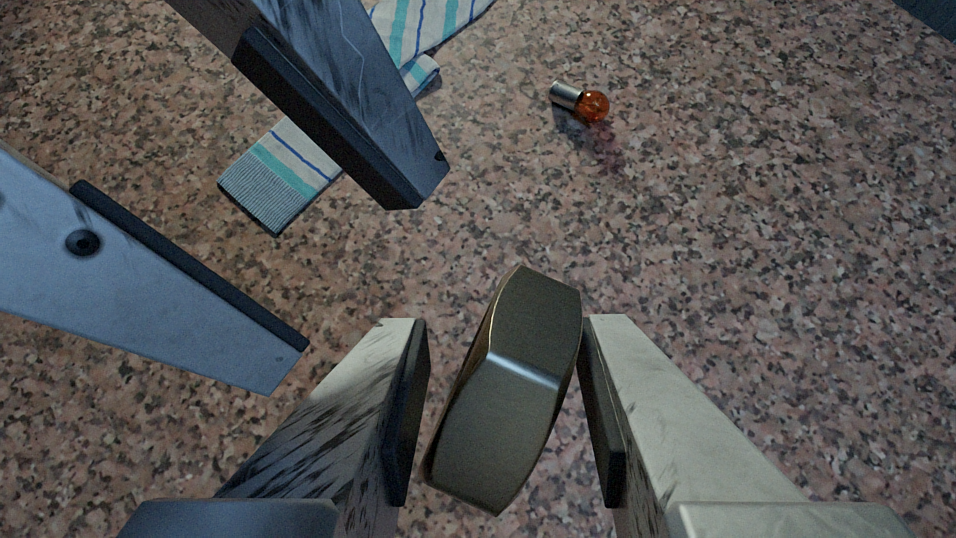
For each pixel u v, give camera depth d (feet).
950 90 1.191
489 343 0.233
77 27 1.305
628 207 1.115
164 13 1.313
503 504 0.237
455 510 0.934
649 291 1.055
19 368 1.034
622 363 0.250
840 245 1.078
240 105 1.220
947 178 1.121
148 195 1.150
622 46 1.250
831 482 0.936
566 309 0.267
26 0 1.337
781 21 1.263
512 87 1.219
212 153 1.181
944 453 0.947
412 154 0.238
